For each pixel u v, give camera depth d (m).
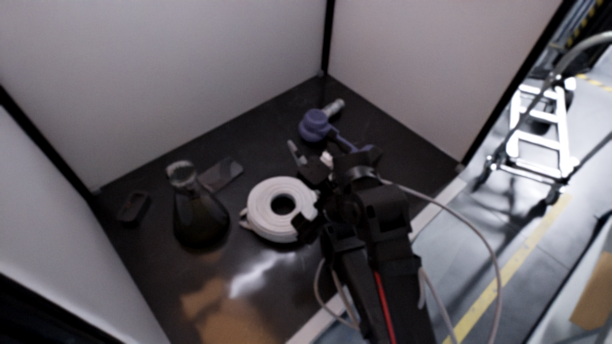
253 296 0.715
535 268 1.766
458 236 1.861
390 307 0.434
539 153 2.293
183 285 0.723
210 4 0.776
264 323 0.683
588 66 2.907
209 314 0.689
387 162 0.971
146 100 0.811
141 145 0.879
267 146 0.988
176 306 0.696
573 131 2.448
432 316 1.587
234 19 0.843
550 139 2.384
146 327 0.530
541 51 0.669
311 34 1.071
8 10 0.549
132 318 0.476
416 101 0.988
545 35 0.654
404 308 0.433
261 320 0.686
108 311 0.381
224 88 0.956
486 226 1.910
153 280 0.727
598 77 2.890
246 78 0.992
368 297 0.568
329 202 0.577
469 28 0.769
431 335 0.434
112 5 0.642
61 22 0.605
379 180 0.516
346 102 1.130
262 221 0.767
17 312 0.153
